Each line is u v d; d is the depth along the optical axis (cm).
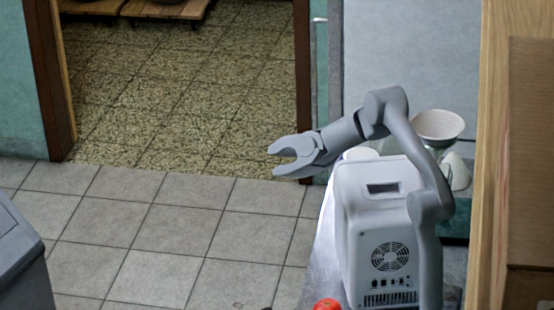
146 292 365.2
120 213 407.2
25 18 404.7
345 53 274.3
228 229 394.9
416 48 268.6
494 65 130.4
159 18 532.3
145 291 365.7
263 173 426.3
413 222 182.8
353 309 222.1
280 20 548.7
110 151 446.7
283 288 363.4
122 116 471.7
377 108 190.1
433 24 263.8
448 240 243.9
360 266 215.0
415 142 183.5
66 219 405.3
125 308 358.2
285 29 539.2
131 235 394.5
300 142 205.3
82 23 559.1
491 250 98.6
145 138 454.4
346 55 274.5
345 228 217.8
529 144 82.4
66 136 443.2
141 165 436.1
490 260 97.3
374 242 211.7
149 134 457.1
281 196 411.7
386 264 216.8
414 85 274.7
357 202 215.3
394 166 225.1
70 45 537.0
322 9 374.7
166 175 428.7
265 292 362.1
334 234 238.7
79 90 494.8
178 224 399.2
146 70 508.5
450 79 271.2
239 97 480.9
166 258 381.4
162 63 513.9
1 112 434.6
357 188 219.3
